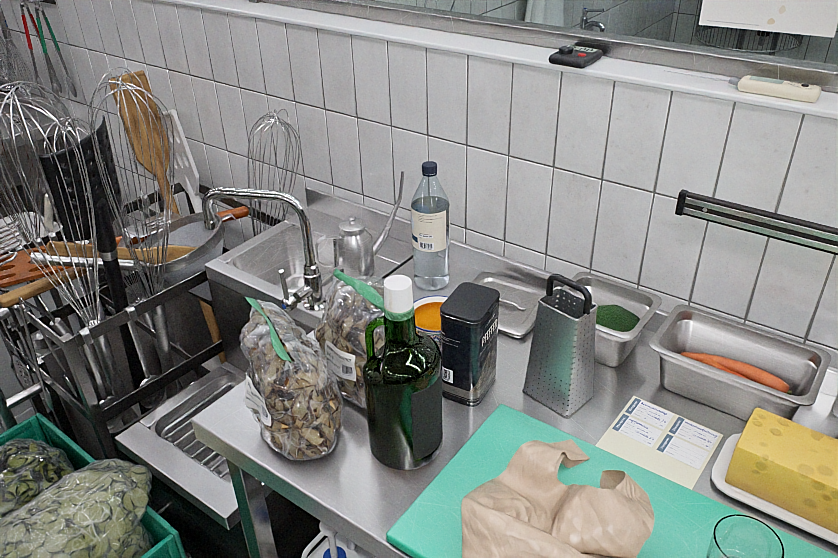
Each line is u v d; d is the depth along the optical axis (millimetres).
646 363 1327
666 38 4207
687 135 1218
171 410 1702
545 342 1183
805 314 1238
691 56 1237
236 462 1199
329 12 1689
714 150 1202
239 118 1947
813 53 3829
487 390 1264
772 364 1242
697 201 1245
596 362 1334
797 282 1221
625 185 1335
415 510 1033
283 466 1139
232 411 1248
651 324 1401
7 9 2448
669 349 1289
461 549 976
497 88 1404
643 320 1275
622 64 1290
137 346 1694
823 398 1237
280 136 1876
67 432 1955
